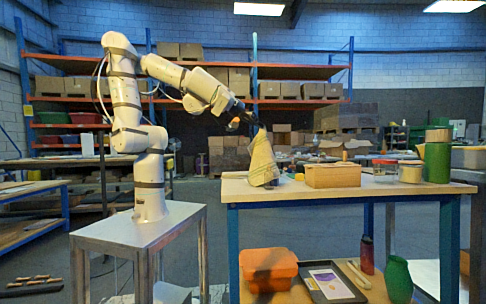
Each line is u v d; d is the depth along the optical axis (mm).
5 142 4211
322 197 713
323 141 3753
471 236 855
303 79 6198
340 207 2811
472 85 7033
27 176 4616
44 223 2032
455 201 802
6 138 4231
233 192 710
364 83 6646
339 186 750
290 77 6081
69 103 5116
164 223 770
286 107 6136
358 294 975
